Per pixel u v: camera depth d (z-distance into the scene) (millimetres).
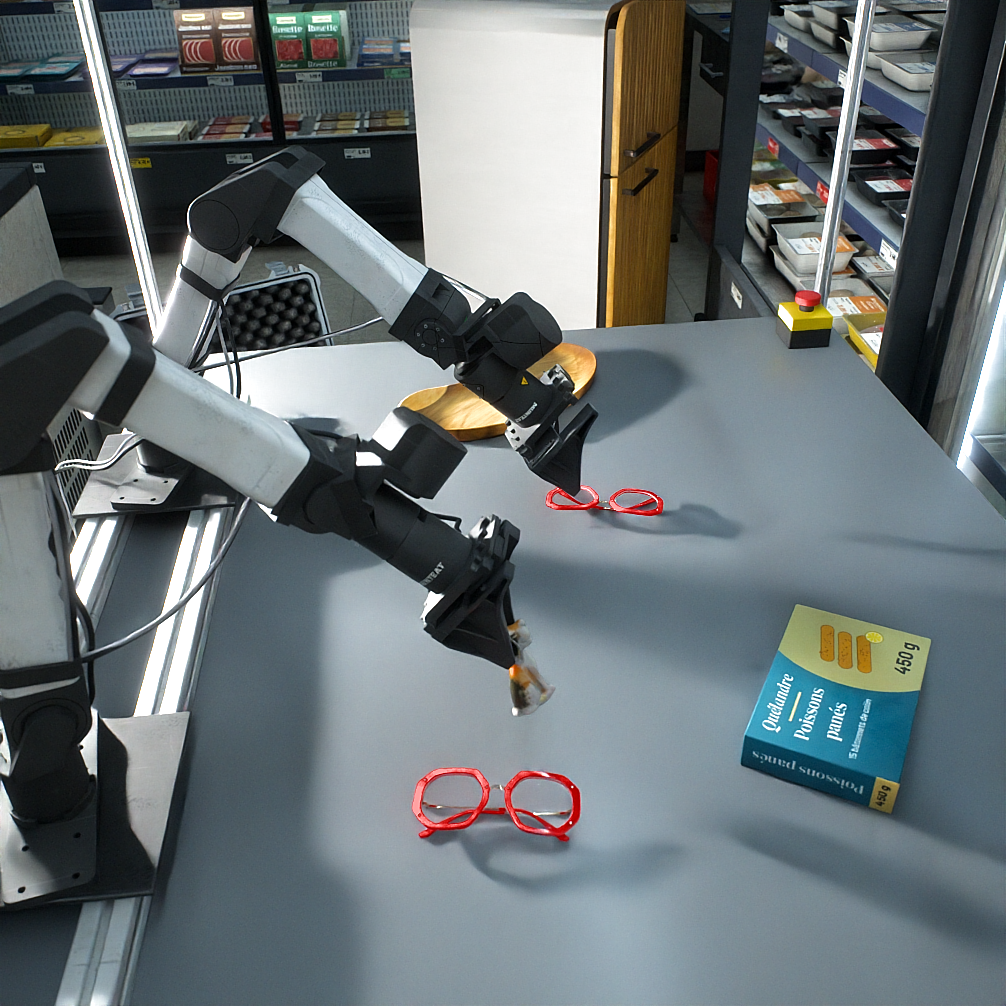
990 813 893
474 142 2573
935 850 863
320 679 1055
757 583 1166
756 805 907
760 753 926
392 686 1043
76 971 749
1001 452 1786
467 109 2535
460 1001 764
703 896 832
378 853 875
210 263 1109
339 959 795
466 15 2423
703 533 1249
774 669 991
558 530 1263
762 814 898
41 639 758
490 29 2407
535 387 1158
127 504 1238
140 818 855
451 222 2720
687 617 1120
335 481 795
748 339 1701
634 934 806
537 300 2740
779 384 1566
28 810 829
